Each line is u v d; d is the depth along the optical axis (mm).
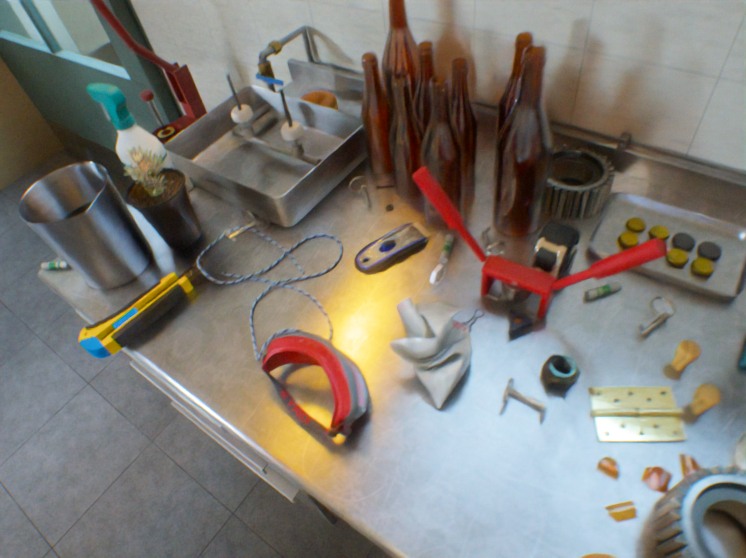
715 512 517
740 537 498
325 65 1129
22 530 1467
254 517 1423
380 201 898
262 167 997
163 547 1395
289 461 611
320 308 755
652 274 715
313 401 660
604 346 660
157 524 1438
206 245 879
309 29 1101
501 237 808
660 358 639
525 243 794
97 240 751
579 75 813
